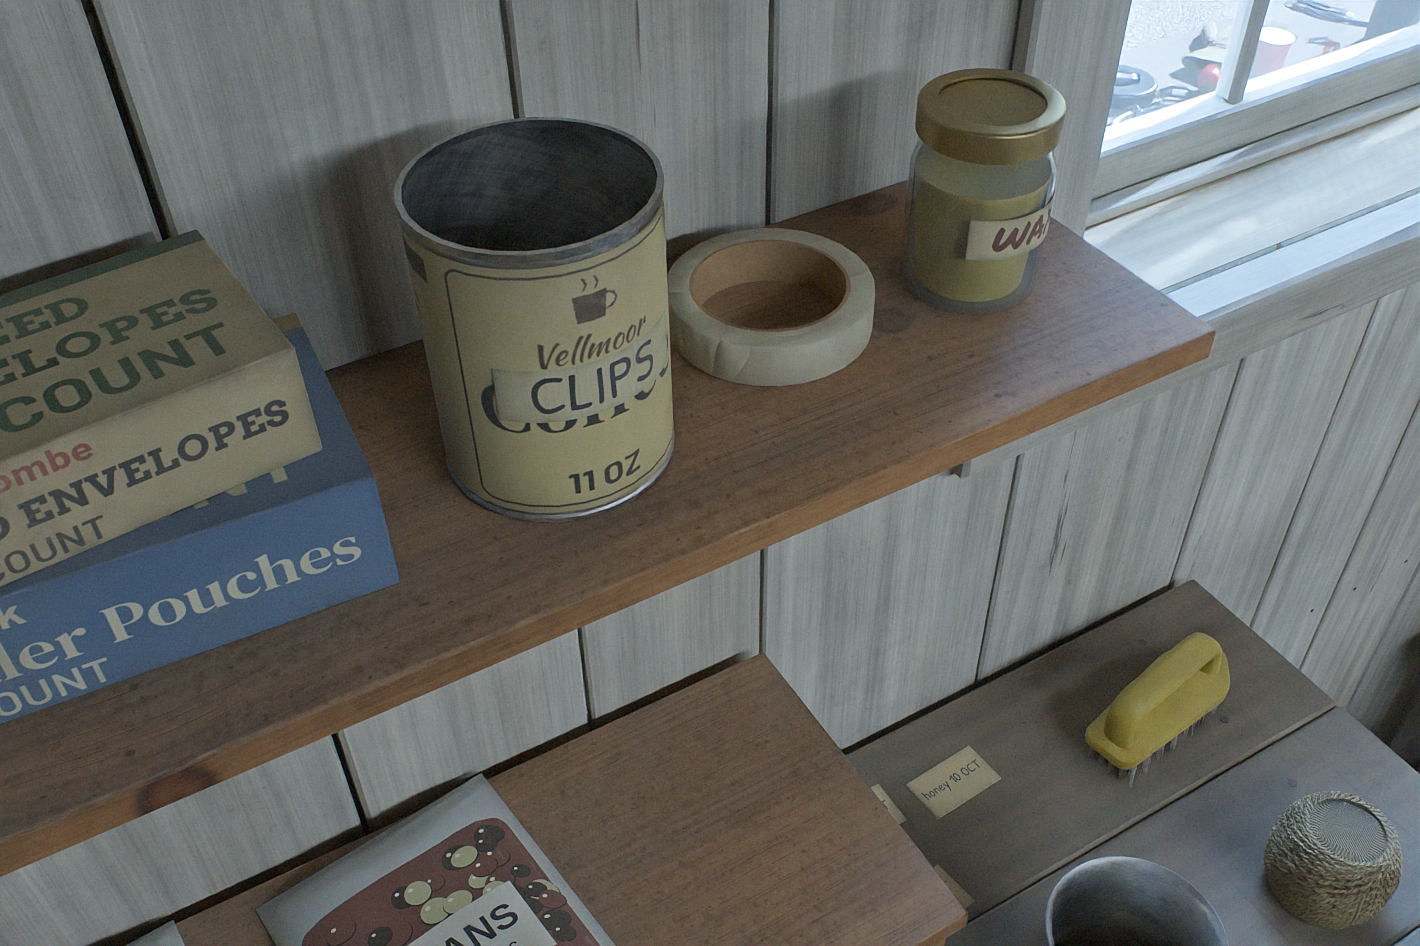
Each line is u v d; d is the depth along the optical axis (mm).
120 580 481
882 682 1113
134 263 524
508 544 561
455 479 586
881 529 979
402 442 610
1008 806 1089
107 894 792
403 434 614
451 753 878
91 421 453
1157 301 684
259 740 493
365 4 556
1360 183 1091
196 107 546
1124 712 1066
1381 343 1211
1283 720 1149
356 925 785
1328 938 1001
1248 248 1023
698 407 626
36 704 497
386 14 563
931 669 1143
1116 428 1063
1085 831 1071
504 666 853
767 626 978
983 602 1120
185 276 516
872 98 728
